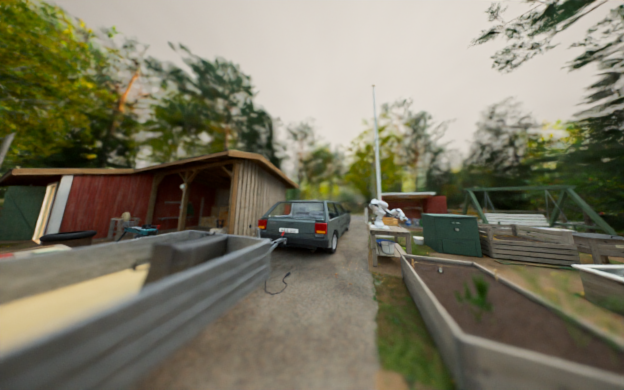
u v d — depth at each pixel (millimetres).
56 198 3150
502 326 764
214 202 6475
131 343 442
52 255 840
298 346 898
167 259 857
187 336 577
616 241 1952
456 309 886
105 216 3748
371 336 968
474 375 632
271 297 1370
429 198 5489
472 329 744
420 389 692
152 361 482
